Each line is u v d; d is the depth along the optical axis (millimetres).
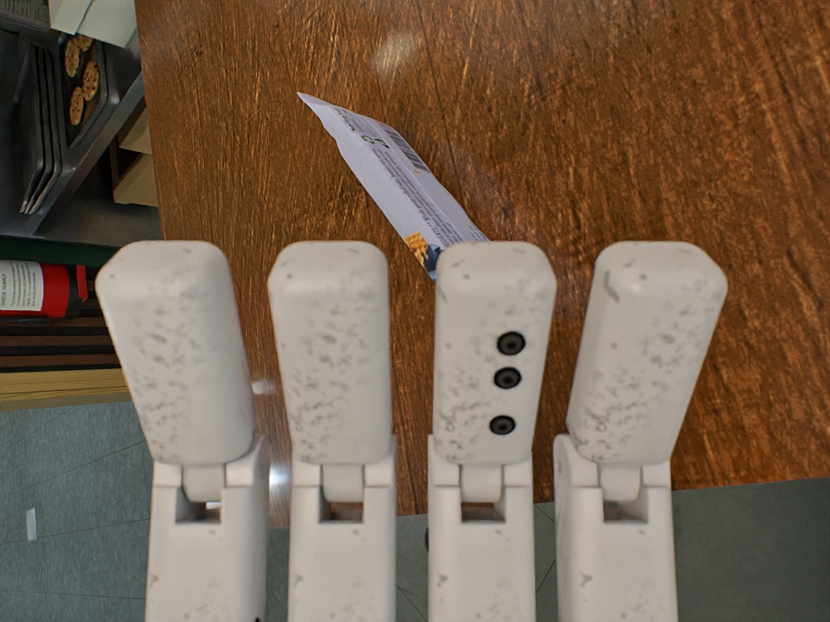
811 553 792
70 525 2981
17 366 1563
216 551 82
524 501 84
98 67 1226
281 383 417
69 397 1651
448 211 271
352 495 86
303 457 81
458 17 306
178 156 534
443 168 312
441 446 81
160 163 561
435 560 83
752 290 210
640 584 82
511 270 67
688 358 71
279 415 419
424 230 249
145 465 2333
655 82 235
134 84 1144
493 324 69
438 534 83
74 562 2935
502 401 75
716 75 219
